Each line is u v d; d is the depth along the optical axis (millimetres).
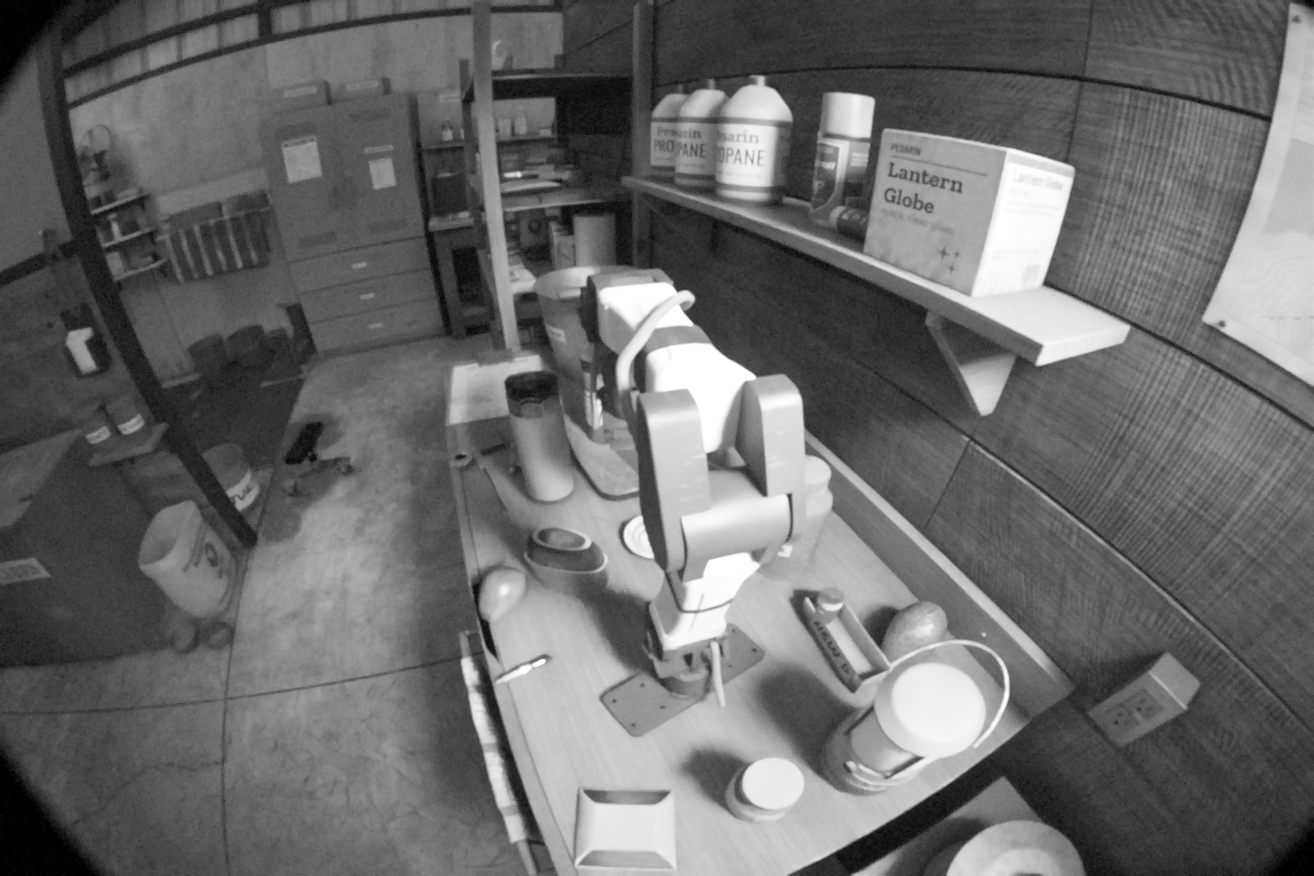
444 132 2772
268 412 2488
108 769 710
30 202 630
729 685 562
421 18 2317
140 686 1010
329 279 2764
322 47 2155
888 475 718
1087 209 352
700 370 309
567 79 1121
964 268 354
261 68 2042
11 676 766
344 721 1134
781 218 576
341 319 2952
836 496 812
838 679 566
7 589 700
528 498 837
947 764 453
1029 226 342
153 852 562
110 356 1015
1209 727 281
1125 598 390
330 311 2885
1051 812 463
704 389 294
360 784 977
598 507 827
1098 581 421
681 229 973
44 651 854
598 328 445
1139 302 335
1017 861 307
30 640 805
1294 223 189
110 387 1066
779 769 386
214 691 1097
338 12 2080
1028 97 356
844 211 494
